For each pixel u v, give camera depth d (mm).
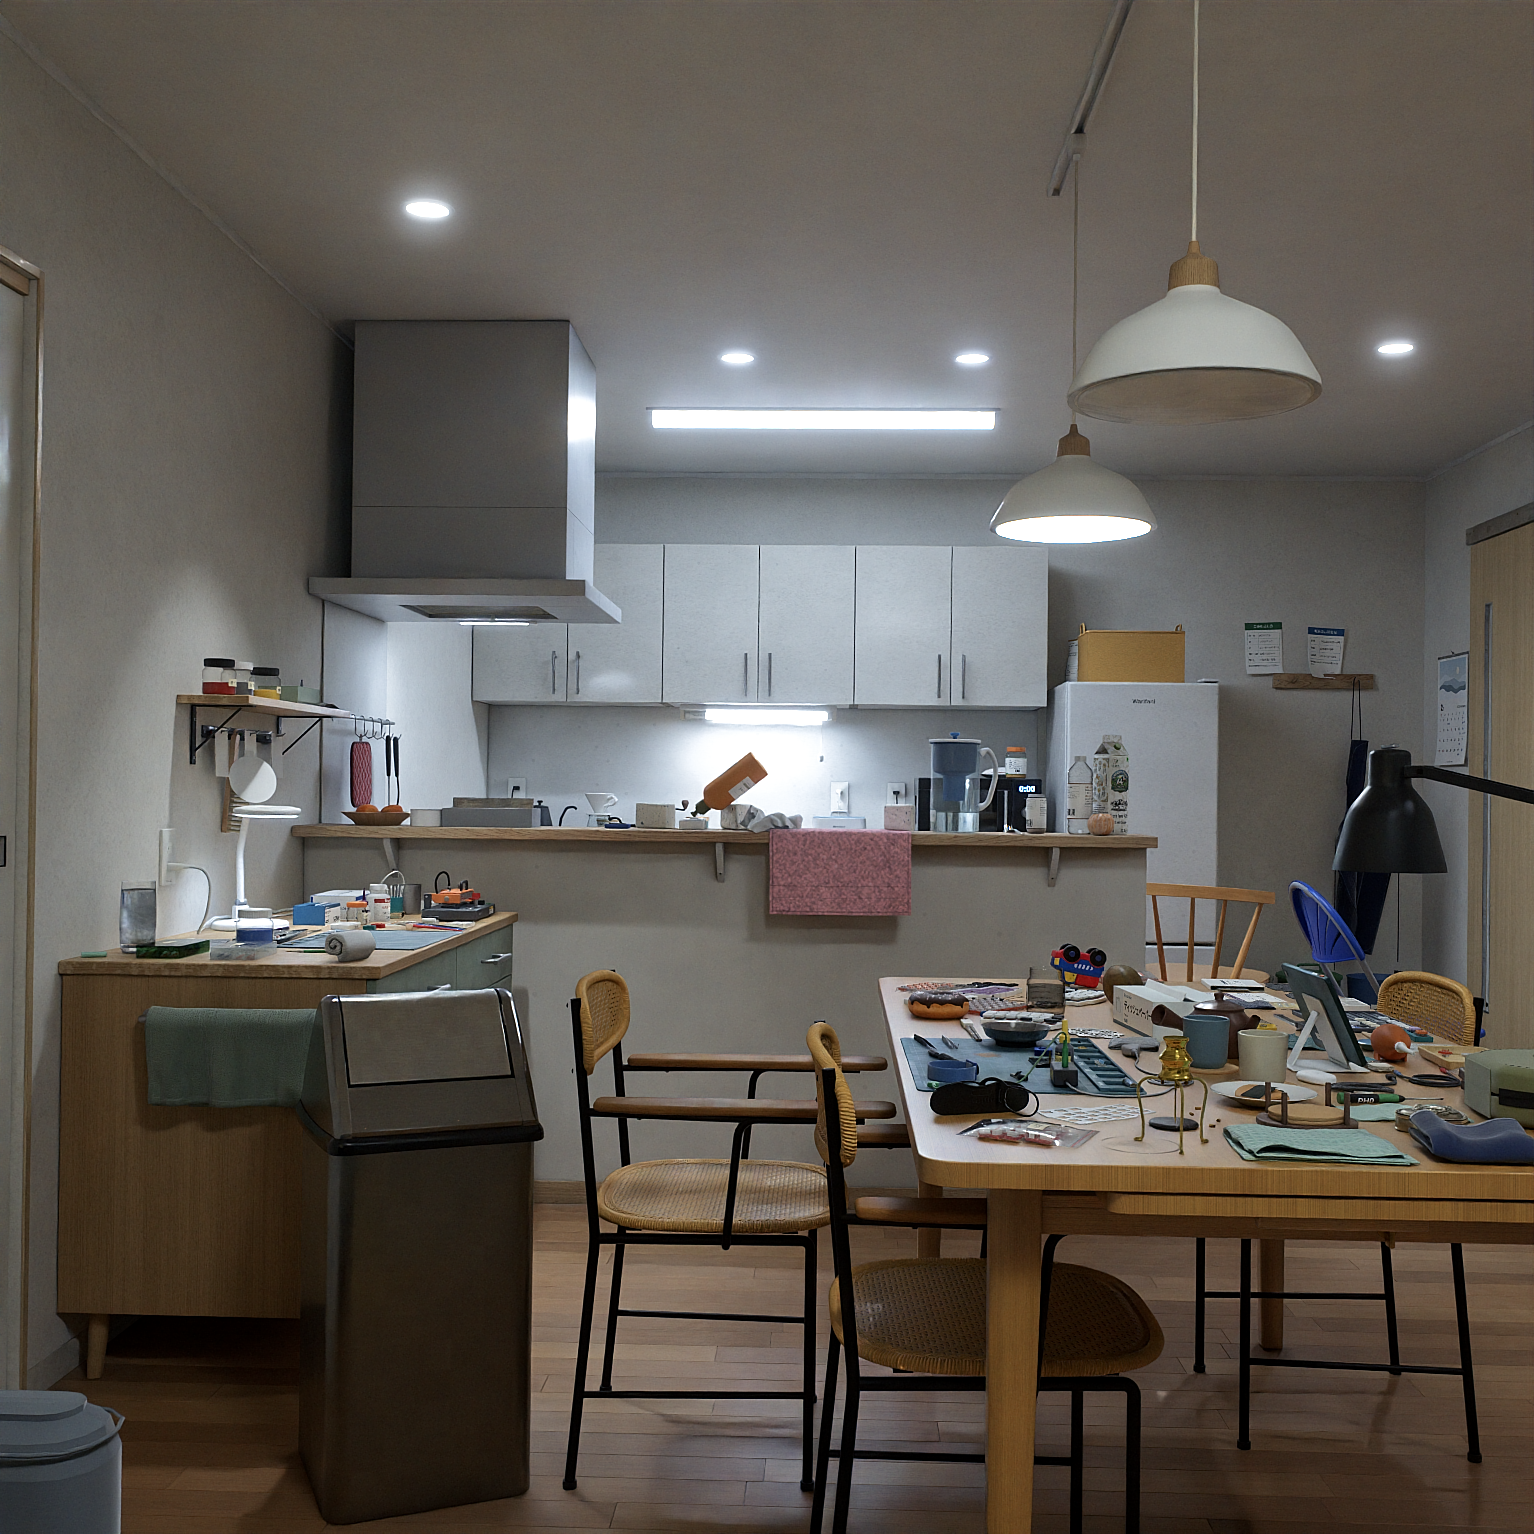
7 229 2795
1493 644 5769
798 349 4794
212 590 3732
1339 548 6593
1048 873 4308
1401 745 6577
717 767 6668
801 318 4477
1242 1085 2132
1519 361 4829
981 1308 2174
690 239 3842
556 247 3910
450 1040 2607
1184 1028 2326
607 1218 2626
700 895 4351
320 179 3488
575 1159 4357
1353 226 3699
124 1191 3010
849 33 2784
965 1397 2998
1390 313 4363
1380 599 6585
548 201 3603
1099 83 2953
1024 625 6315
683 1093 4348
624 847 4360
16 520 2878
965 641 6323
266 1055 2932
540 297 4313
